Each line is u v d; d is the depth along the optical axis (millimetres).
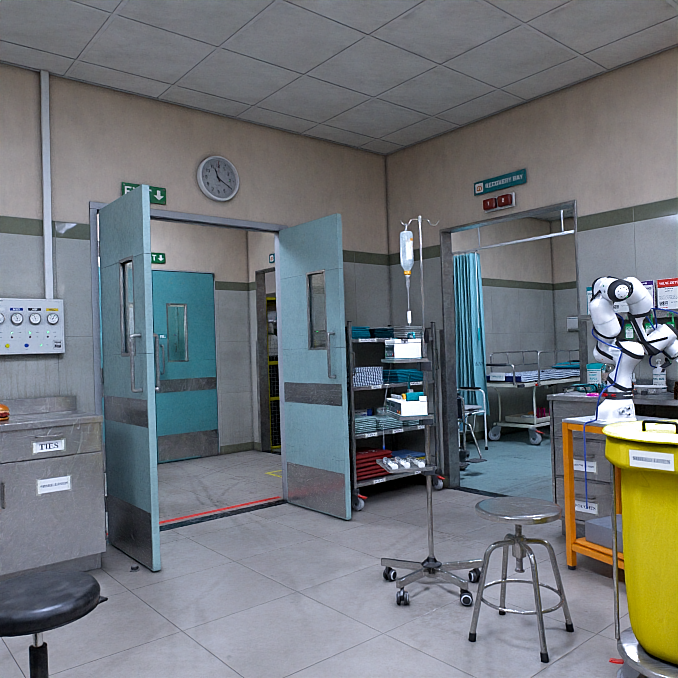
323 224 4263
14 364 3492
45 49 3371
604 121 3917
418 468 2794
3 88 3501
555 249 8628
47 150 3613
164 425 6570
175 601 2867
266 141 4662
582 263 4047
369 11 3113
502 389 7814
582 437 3520
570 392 3788
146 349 3267
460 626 2515
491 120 4591
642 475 1887
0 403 3423
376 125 4731
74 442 3228
